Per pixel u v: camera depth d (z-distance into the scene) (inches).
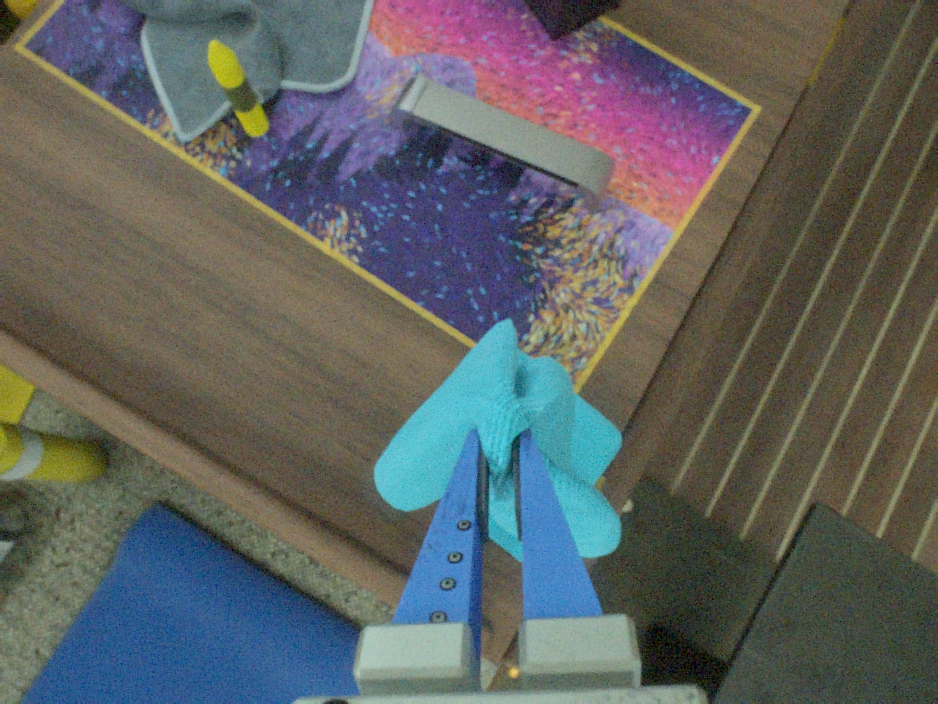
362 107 17.56
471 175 17.21
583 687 5.22
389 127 17.46
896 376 45.41
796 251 47.12
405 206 17.03
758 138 17.55
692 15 18.27
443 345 16.35
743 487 43.82
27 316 16.38
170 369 16.16
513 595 15.22
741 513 43.49
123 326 16.36
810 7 18.37
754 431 44.56
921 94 49.71
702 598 41.93
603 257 16.81
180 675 24.56
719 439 44.43
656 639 39.77
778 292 46.50
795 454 44.29
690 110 17.65
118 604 24.92
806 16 18.31
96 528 25.77
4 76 17.68
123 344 16.27
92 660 24.53
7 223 16.86
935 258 47.14
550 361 10.12
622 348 16.39
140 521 24.90
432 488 9.80
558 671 5.13
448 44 17.96
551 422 8.79
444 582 6.05
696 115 17.63
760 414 44.79
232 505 14.04
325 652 24.08
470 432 7.98
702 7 18.32
